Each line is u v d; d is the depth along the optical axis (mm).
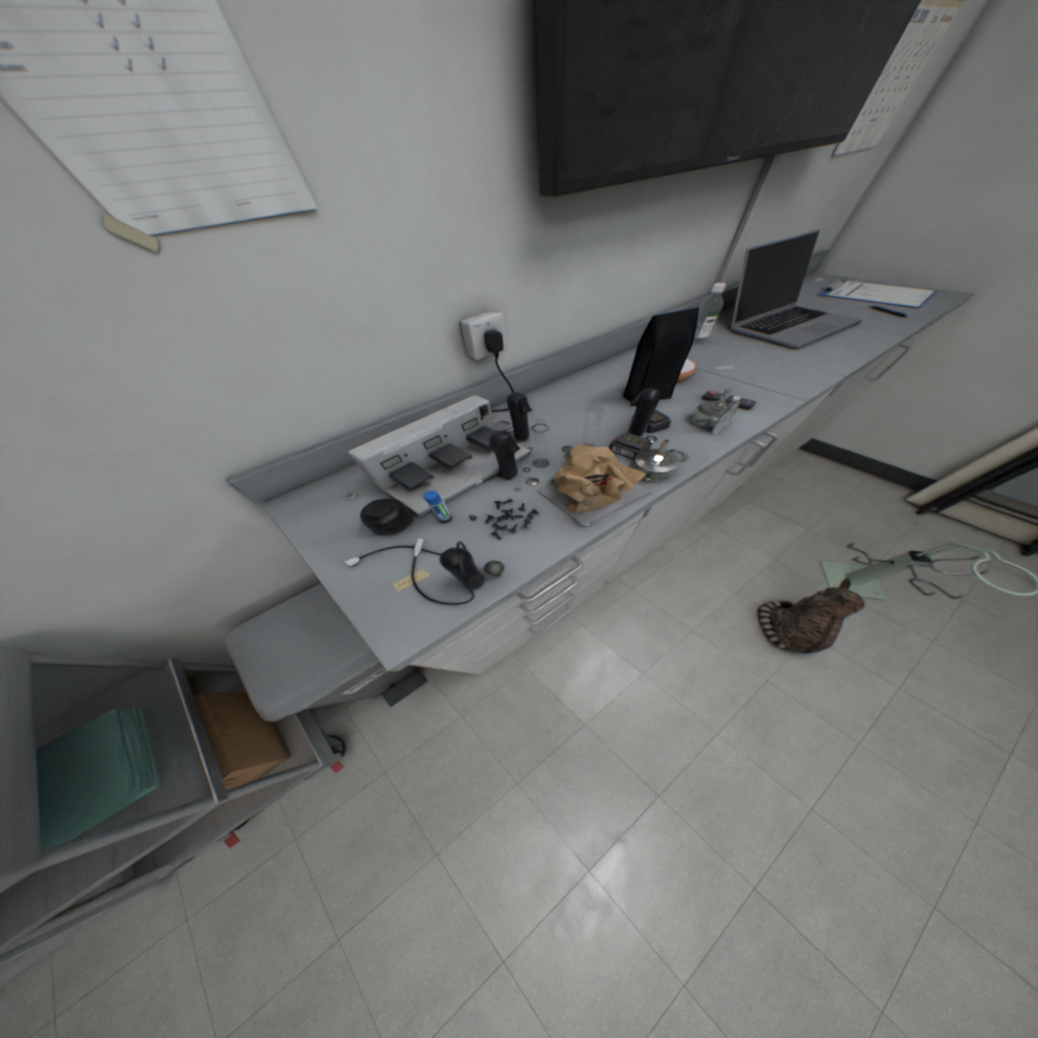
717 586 1429
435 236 528
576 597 1116
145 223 363
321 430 656
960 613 1300
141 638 776
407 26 368
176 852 820
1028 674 1155
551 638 1327
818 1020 748
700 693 1175
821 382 845
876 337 979
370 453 574
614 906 872
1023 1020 734
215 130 346
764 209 928
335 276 492
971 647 1220
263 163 378
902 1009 751
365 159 423
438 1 368
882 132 973
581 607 1403
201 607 812
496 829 979
